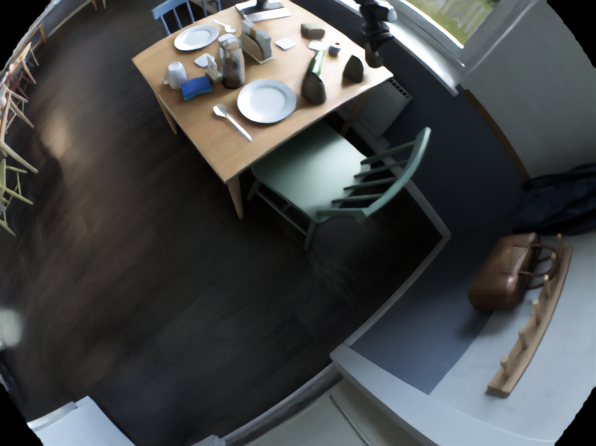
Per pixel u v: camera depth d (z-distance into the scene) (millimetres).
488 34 634
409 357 884
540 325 421
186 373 1315
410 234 1648
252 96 855
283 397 1365
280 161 1134
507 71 608
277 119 837
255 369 1380
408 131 1352
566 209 512
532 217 670
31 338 1076
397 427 648
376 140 1631
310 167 1147
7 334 947
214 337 1385
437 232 1680
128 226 1424
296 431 1023
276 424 1175
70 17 1720
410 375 777
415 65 988
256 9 940
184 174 1529
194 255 1455
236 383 1347
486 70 696
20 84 1387
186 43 876
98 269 1342
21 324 1066
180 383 1295
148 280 1388
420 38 946
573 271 415
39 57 1508
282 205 1572
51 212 1331
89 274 1323
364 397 961
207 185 1536
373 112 1337
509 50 524
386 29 711
